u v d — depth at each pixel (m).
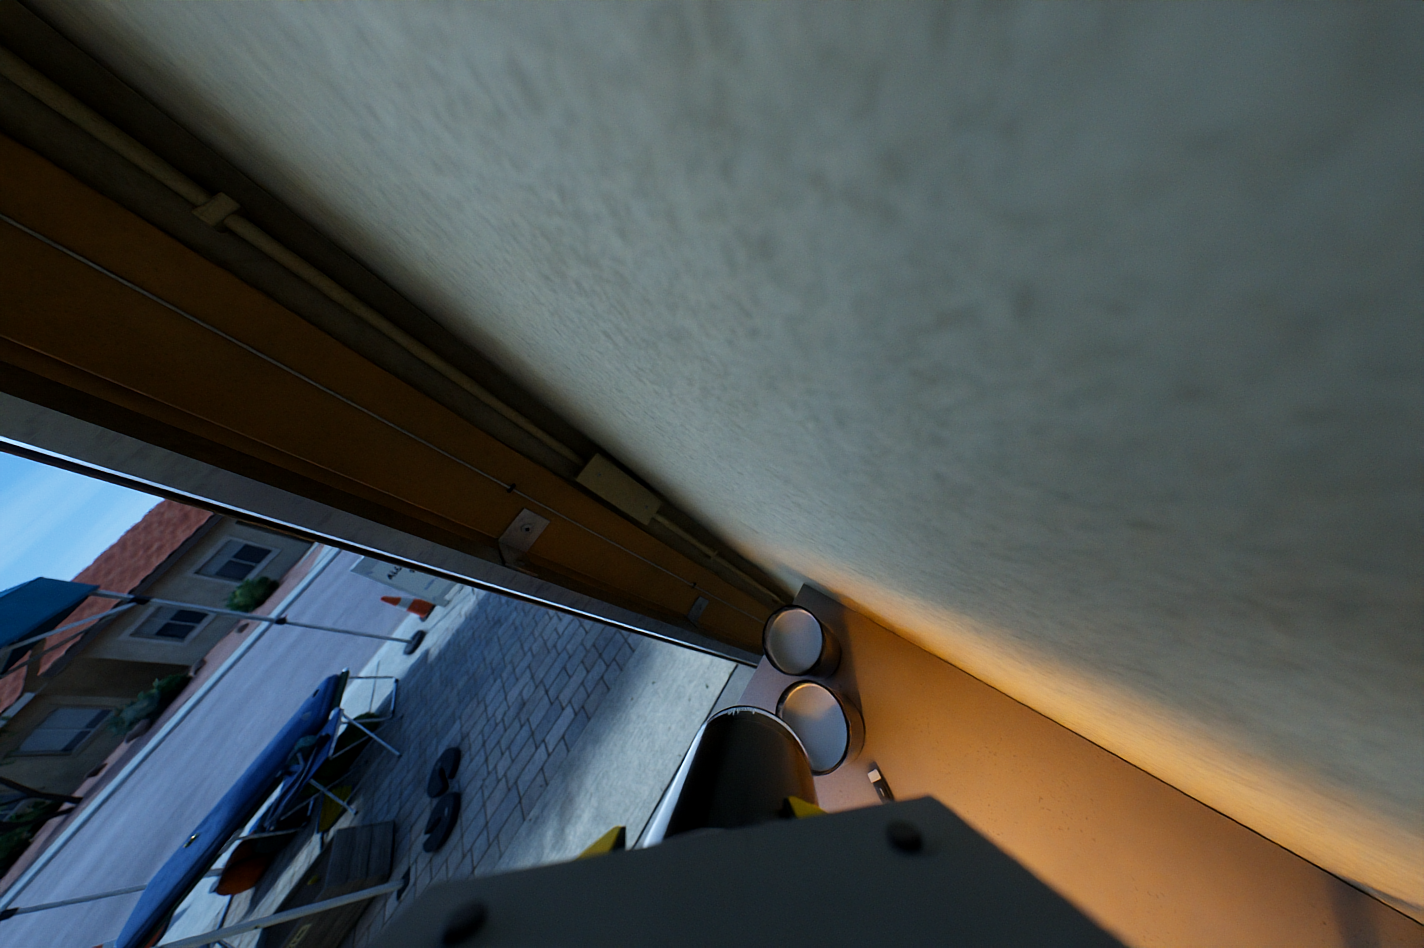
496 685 2.308
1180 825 0.248
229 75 0.124
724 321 0.084
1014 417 0.061
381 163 0.116
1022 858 0.276
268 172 0.216
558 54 0.052
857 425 0.090
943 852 0.055
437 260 0.174
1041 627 0.137
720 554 0.811
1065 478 0.066
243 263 0.279
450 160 0.091
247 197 0.273
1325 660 0.068
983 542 0.105
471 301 0.205
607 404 0.235
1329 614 0.059
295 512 0.267
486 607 3.022
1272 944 0.210
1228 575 0.064
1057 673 0.179
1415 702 0.065
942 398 0.066
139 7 0.118
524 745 1.873
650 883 0.055
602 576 0.577
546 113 0.062
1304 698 0.082
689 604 0.753
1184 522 0.060
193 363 0.266
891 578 0.204
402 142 0.097
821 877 0.052
